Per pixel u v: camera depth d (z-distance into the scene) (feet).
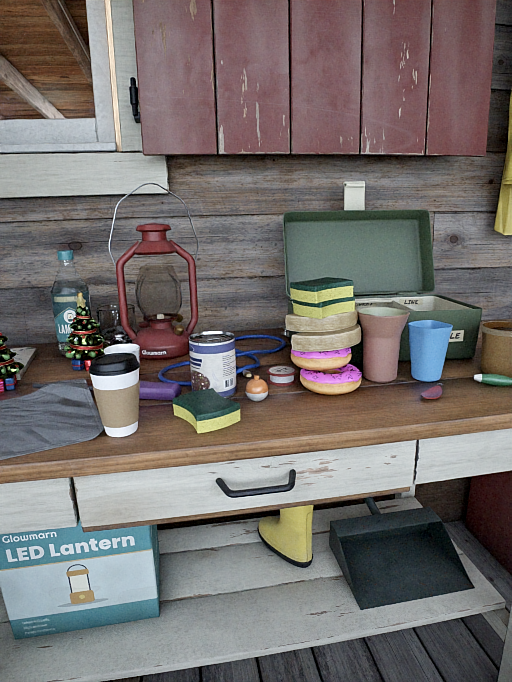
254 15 2.972
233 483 2.059
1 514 1.952
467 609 2.990
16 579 2.719
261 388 2.237
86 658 2.707
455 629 3.562
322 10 3.026
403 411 2.113
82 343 2.822
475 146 3.437
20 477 1.725
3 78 9.718
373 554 3.550
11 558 2.679
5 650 2.756
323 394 2.358
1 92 12.218
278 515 4.093
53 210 3.433
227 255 3.758
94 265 3.595
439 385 2.437
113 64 3.240
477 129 3.405
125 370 1.827
